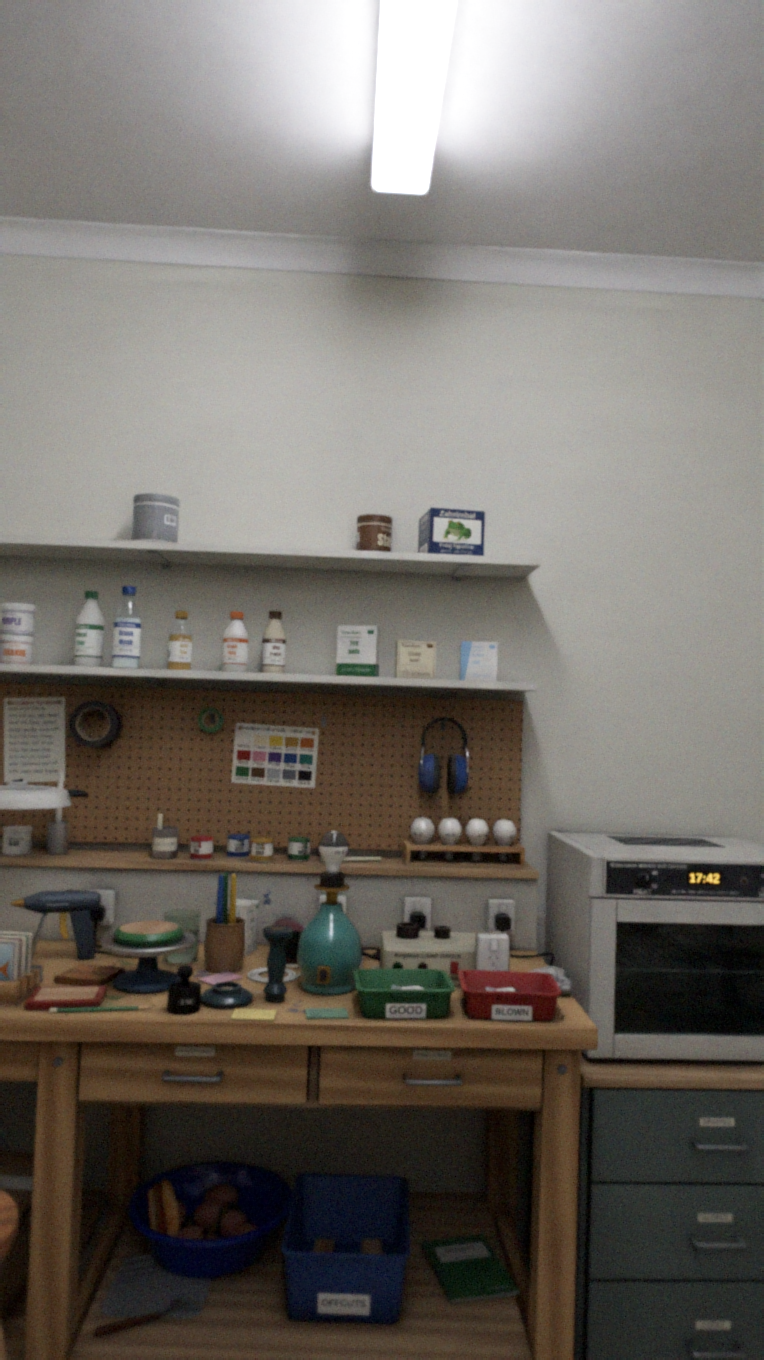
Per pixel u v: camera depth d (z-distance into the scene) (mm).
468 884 2179
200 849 2166
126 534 2339
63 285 2357
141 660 2329
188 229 2313
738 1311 1820
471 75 1732
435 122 1719
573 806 2371
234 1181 2162
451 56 1685
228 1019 1620
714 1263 1821
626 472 2414
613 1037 1895
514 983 1781
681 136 1890
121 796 2285
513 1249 2067
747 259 2375
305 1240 2033
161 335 2364
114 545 2138
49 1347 1624
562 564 2395
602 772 2378
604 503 2407
